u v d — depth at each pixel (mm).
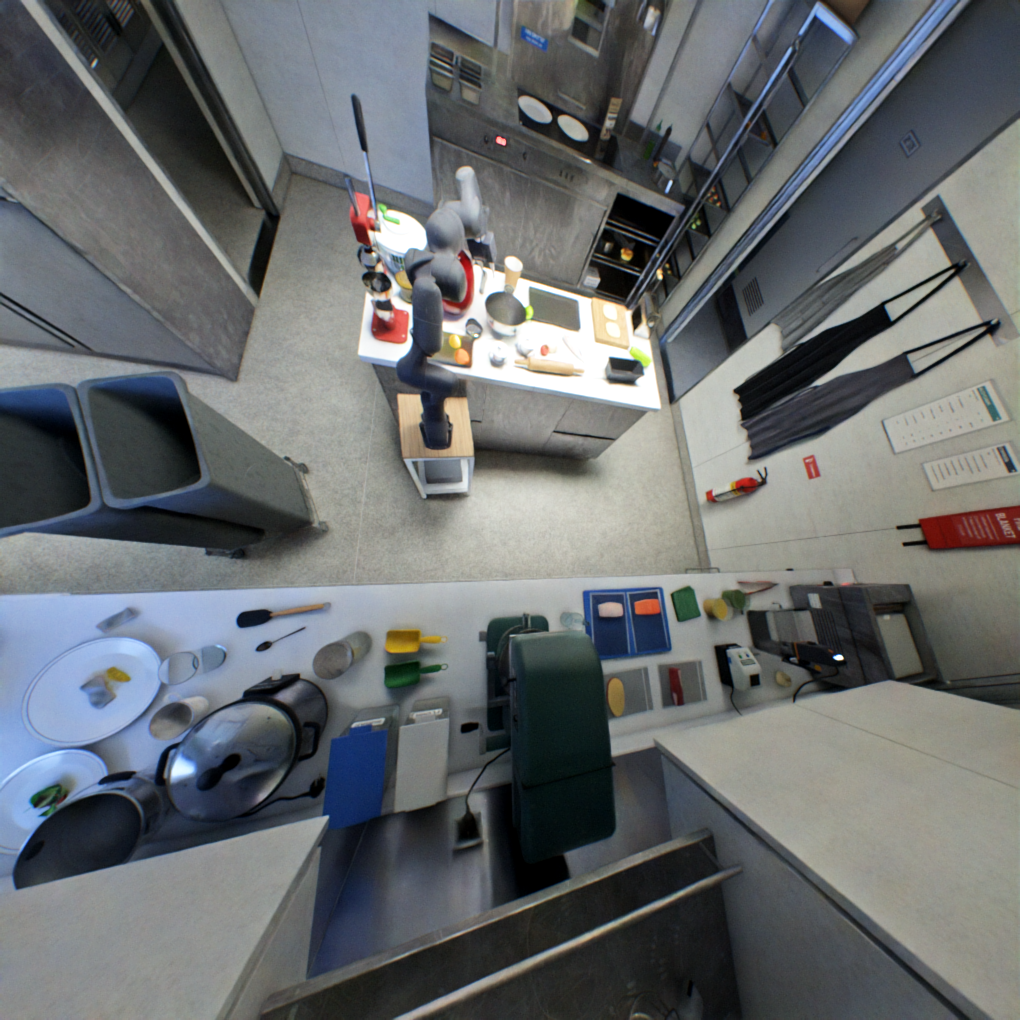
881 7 1437
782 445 1797
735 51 1766
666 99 1938
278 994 244
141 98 2007
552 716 501
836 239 2412
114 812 602
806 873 282
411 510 1855
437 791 670
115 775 553
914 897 251
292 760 607
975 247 1154
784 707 602
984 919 234
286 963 272
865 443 1458
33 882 489
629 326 1676
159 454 994
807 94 1747
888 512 1374
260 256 1977
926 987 210
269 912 255
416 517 1854
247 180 1910
